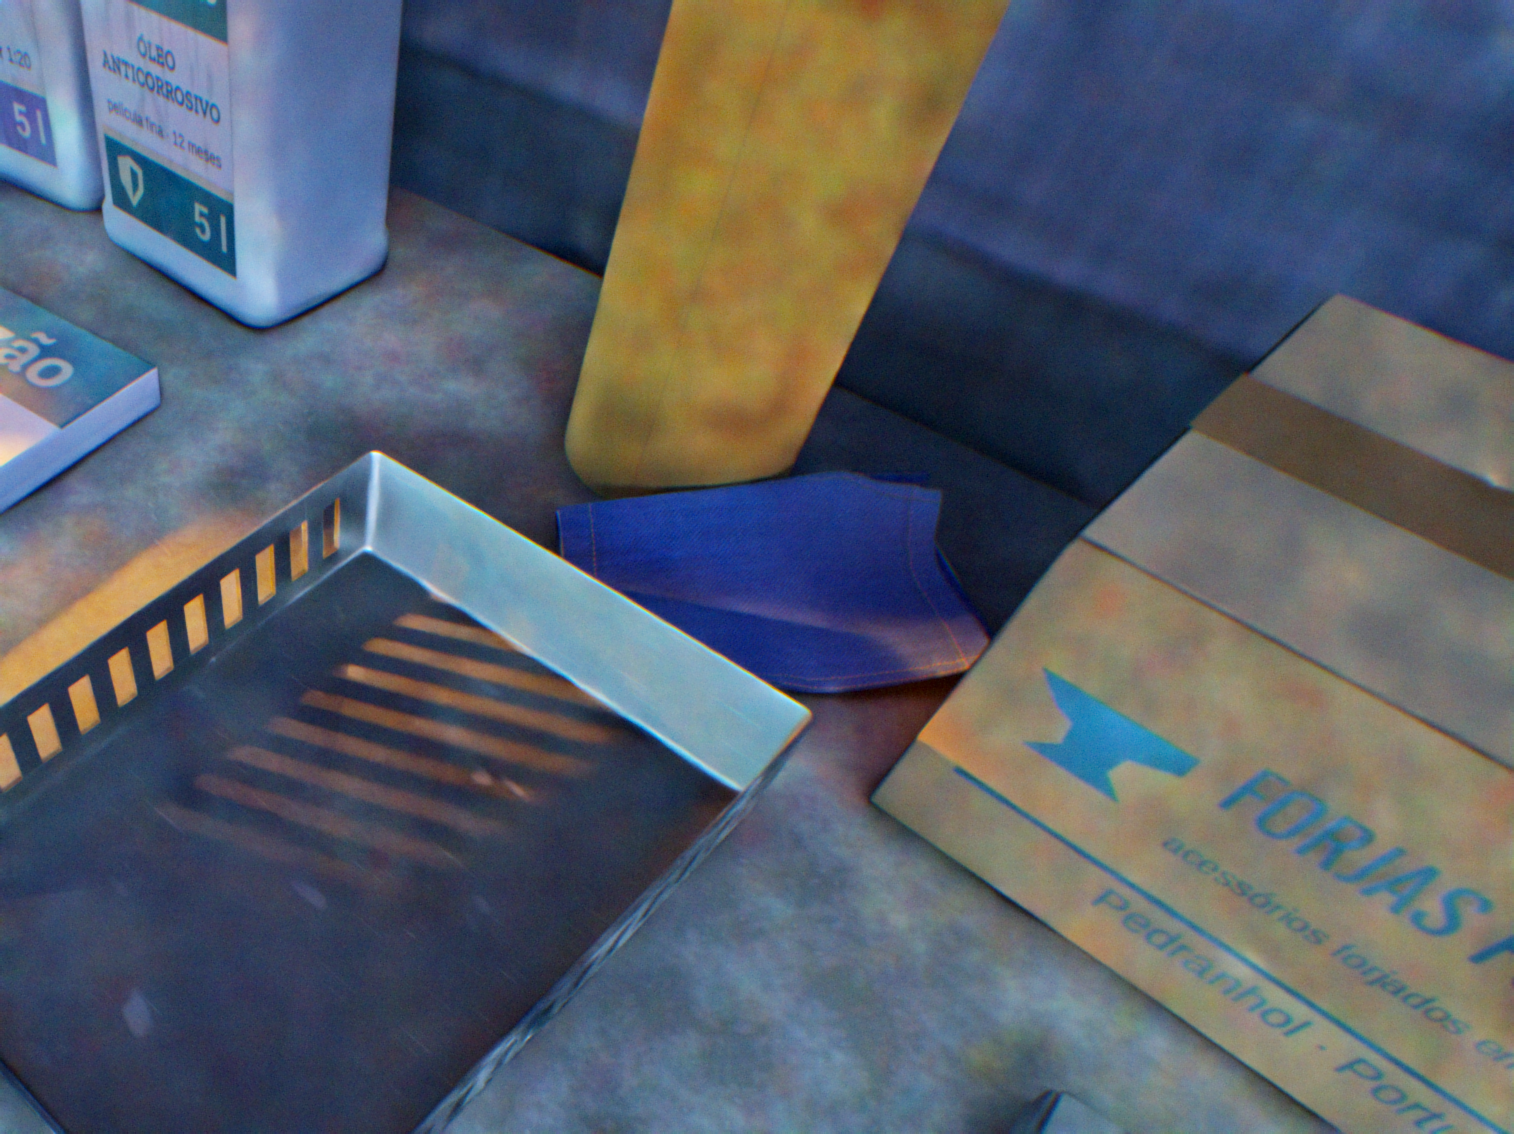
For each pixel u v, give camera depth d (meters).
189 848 0.499
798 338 0.497
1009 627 0.394
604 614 0.494
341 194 0.664
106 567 0.603
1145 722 0.374
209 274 0.703
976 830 0.456
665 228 0.484
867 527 0.560
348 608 0.570
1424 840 0.327
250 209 0.641
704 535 0.556
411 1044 0.443
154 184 0.695
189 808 0.510
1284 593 0.338
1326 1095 0.399
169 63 0.616
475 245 0.751
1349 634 0.327
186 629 0.525
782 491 0.558
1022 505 0.588
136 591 0.592
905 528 0.562
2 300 0.701
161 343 0.711
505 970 0.457
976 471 0.604
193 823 0.506
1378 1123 0.389
